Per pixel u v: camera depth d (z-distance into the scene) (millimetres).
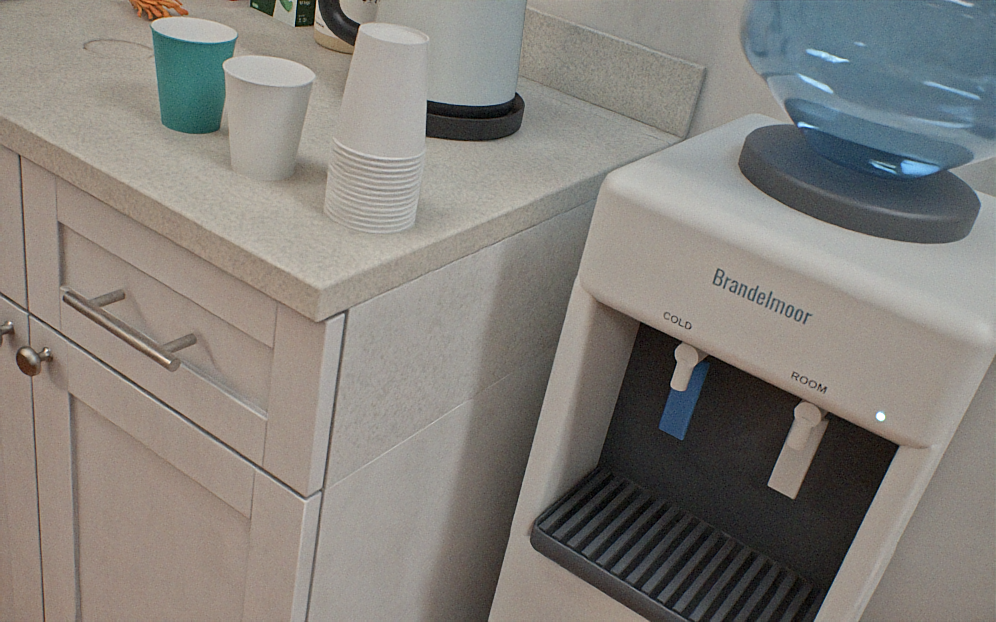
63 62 973
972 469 1076
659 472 1003
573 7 1166
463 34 948
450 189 878
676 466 989
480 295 889
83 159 797
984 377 1037
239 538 882
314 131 938
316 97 1020
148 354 783
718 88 1099
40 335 952
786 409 901
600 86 1163
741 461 945
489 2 944
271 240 734
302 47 1159
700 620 904
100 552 1039
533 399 1100
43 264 908
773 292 740
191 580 953
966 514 1095
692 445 970
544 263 970
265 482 822
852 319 712
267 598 876
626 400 997
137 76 977
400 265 760
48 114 858
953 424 711
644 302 806
